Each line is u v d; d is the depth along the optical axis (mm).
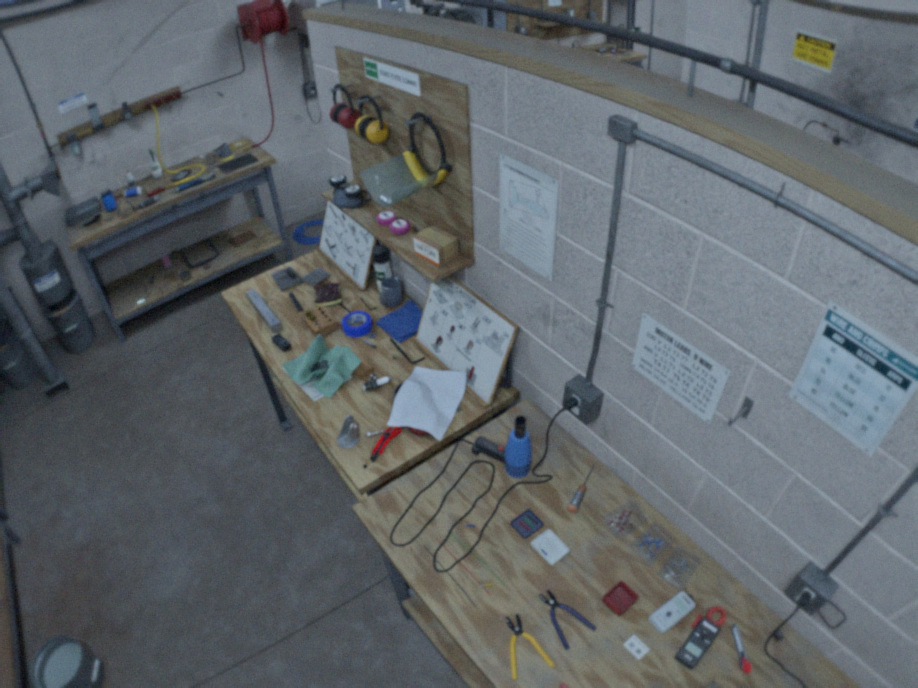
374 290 2466
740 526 1329
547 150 1357
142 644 2128
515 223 1599
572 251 1456
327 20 1925
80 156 3319
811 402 1003
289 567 2457
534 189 1462
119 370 3498
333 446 1854
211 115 3792
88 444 3023
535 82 1275
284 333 2290
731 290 1082
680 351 1280
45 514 2637
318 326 2245
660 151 1078
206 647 2143
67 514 2645
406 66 1660
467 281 1987
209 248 4128
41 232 3392
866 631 1047
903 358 784
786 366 1033
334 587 2380
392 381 2060
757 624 1281
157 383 3390
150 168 3712
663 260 1208
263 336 2284
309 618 2267
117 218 3267
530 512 1630
